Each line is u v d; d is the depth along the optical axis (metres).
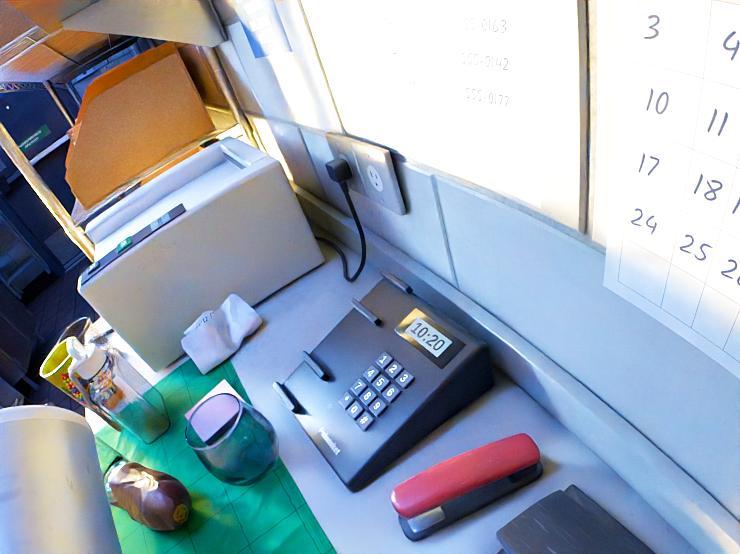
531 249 0.338
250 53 0.491
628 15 0.135
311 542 0.434
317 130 0.519
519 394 0.485
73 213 0.710
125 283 0.487
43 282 2.850
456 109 0.277
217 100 0.857
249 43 0.461
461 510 0.419
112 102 0.554
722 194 0.171
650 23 0.131
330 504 0.453
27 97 1.810
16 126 1.899
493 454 0.393
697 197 0.184
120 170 0.662
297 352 0.579
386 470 0.463
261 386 0.559
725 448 0.291
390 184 0.430
